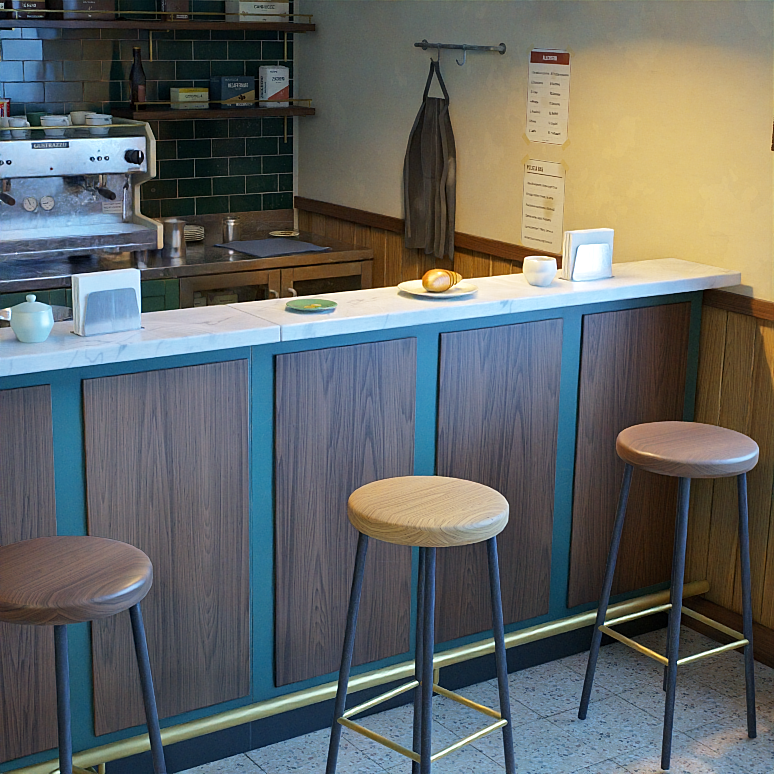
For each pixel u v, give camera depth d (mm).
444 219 4975
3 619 2491
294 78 5817
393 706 3789
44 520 3091
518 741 3630
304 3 5718
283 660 3530
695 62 4037
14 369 2841
